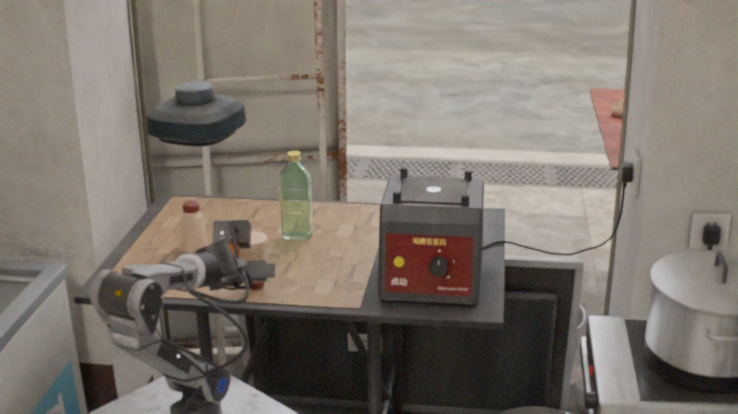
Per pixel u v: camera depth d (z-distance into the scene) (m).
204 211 2.346
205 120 1.846
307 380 2.633
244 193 2.985
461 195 1.855
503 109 5.797
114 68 2.324
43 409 2.043
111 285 1.391
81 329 2.351
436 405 2.620
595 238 4.101
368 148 5.184
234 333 3.274
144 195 2.573
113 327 1.423
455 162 4.973
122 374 2.455
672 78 1.906
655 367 1.793
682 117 1.934
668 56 1.890
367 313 1.880
